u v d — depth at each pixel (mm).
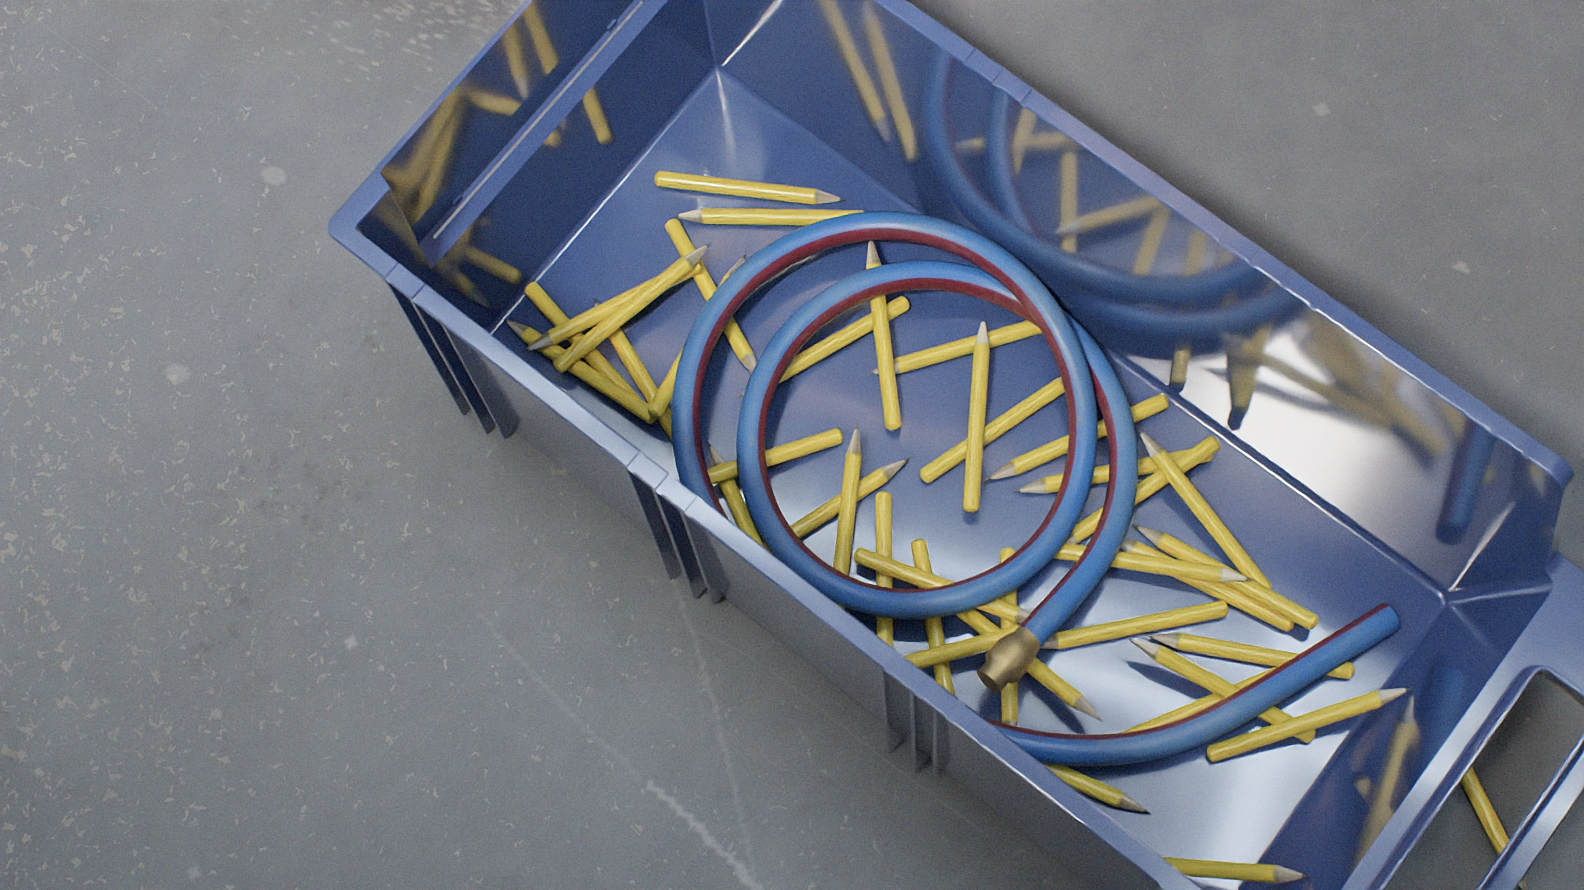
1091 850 878
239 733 993
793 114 1061
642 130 1053
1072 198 926
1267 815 962
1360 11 1081
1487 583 949
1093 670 984
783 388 1028
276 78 1085
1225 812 963
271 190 1068
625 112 1026
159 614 1009
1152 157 1061
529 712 992
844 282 1013
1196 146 1062
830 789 979
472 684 996
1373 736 950
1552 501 851
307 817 981
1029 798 878
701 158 1064
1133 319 981
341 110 1079
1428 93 1067
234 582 1013
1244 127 1065
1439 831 967
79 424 1037
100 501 1026
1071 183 916
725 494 1006
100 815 984
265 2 1097
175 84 1086
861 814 975
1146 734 952
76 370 1044
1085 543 1001
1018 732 954
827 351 1025
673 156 1065
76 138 1079
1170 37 1079
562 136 987
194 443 1032
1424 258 1043
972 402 1009
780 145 1065
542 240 1034
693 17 1026
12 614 1011
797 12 965
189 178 1071
